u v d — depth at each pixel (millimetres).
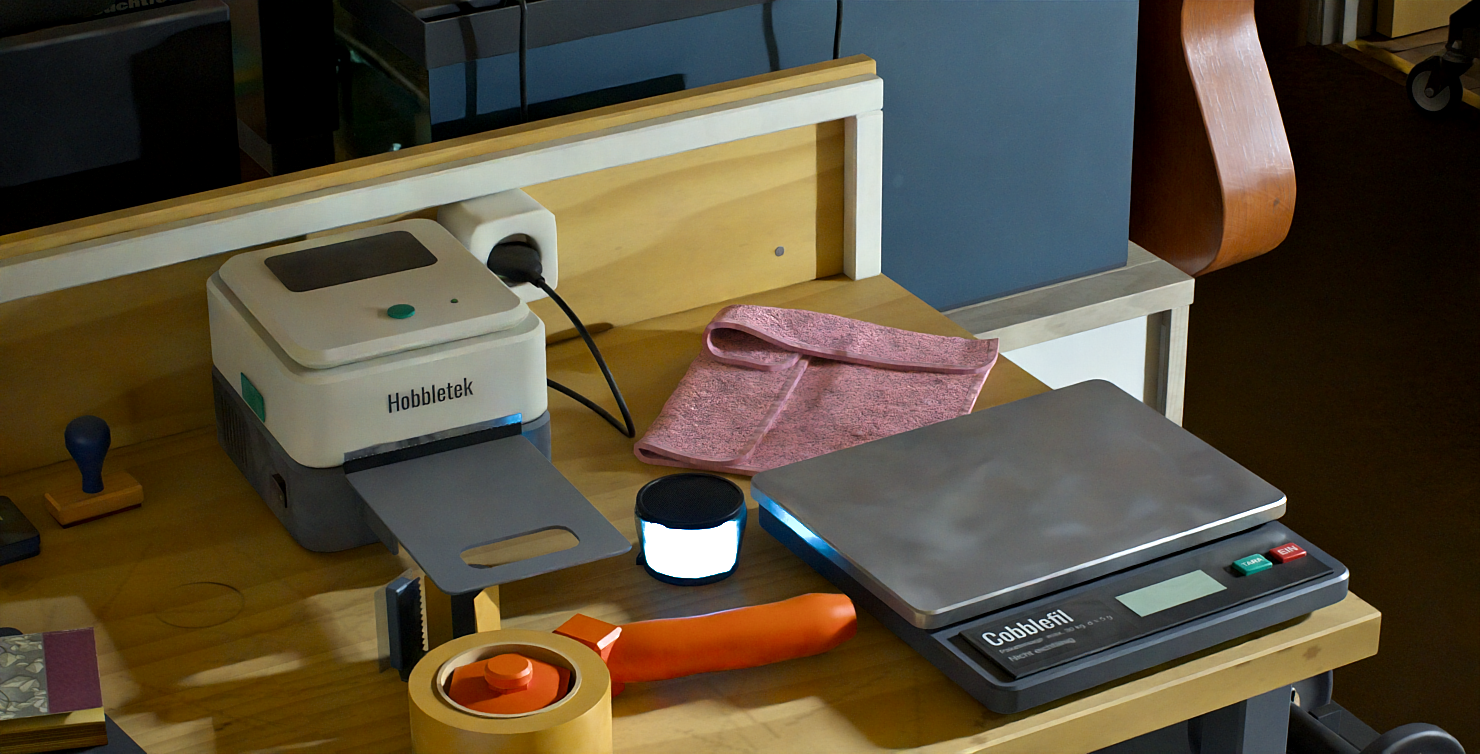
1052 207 2522
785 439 2087
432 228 2073
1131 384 2589
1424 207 4598
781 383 2152
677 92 2218
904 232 2458
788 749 1763
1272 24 5154
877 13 2368
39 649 1816
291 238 2095
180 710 1801
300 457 1929
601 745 1719
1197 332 4223
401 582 1821
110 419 2079
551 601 1911
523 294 2141
